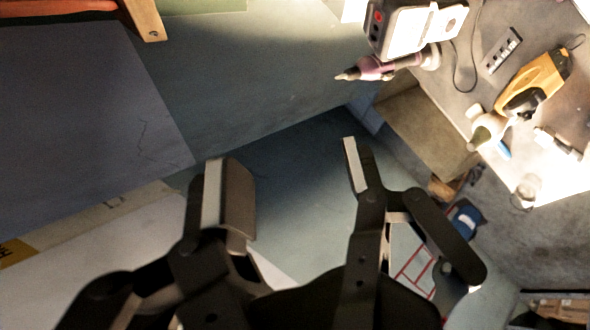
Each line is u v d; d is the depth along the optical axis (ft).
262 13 1.463
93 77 1.148
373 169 0.410
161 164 1.918
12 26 0.828
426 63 1.896
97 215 4.205
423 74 2.125
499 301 9.294
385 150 8.318
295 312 0.270
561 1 1.335
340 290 0.293
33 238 3.766
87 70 1.111
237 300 0.251
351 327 0.255
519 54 1.675
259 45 1.635
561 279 8.511
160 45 1.230
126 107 1.368
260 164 5.939
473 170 6.676
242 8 1.305
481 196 7.634
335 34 2.066
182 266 0.264
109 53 1.115
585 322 7.469
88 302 0.232
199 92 1.615
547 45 1.566
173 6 1.090
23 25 0.843
